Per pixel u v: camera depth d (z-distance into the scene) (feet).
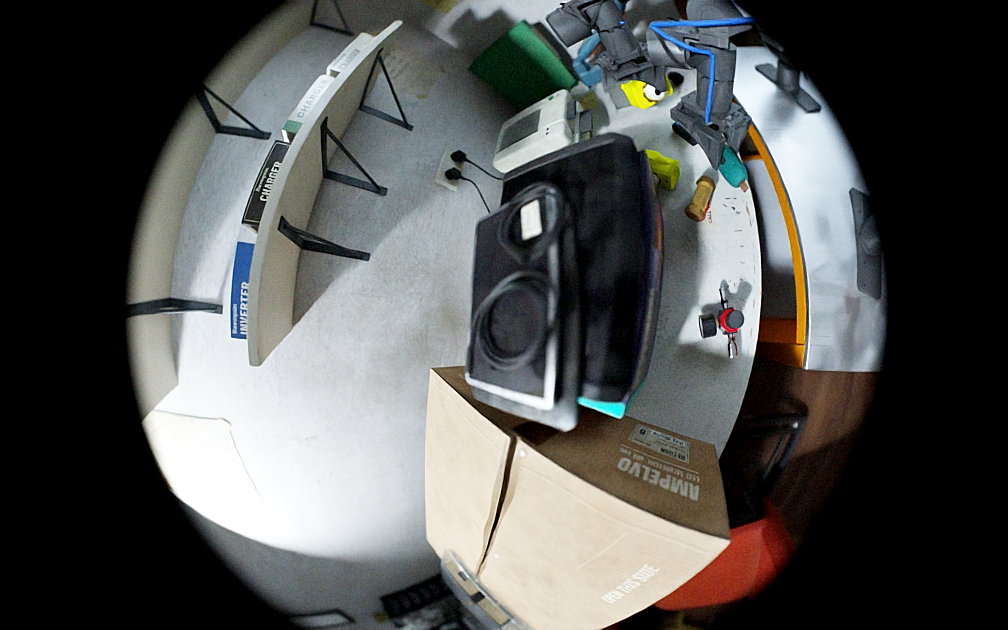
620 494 0.477
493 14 0.842
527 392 0.654
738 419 1.161
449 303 2.022
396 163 1.402
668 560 0.241
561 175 0.727
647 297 0.598
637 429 0.917
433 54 1.200
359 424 1.442
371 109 1.073
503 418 0.955
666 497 0.417
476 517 0.925
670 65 0.335
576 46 1.169
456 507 1.104
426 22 0.866
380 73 0.965
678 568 0.198
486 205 2.086
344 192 1.170
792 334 0.951
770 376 1.381
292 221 0.706
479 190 1.958
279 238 0.591
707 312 0.843
